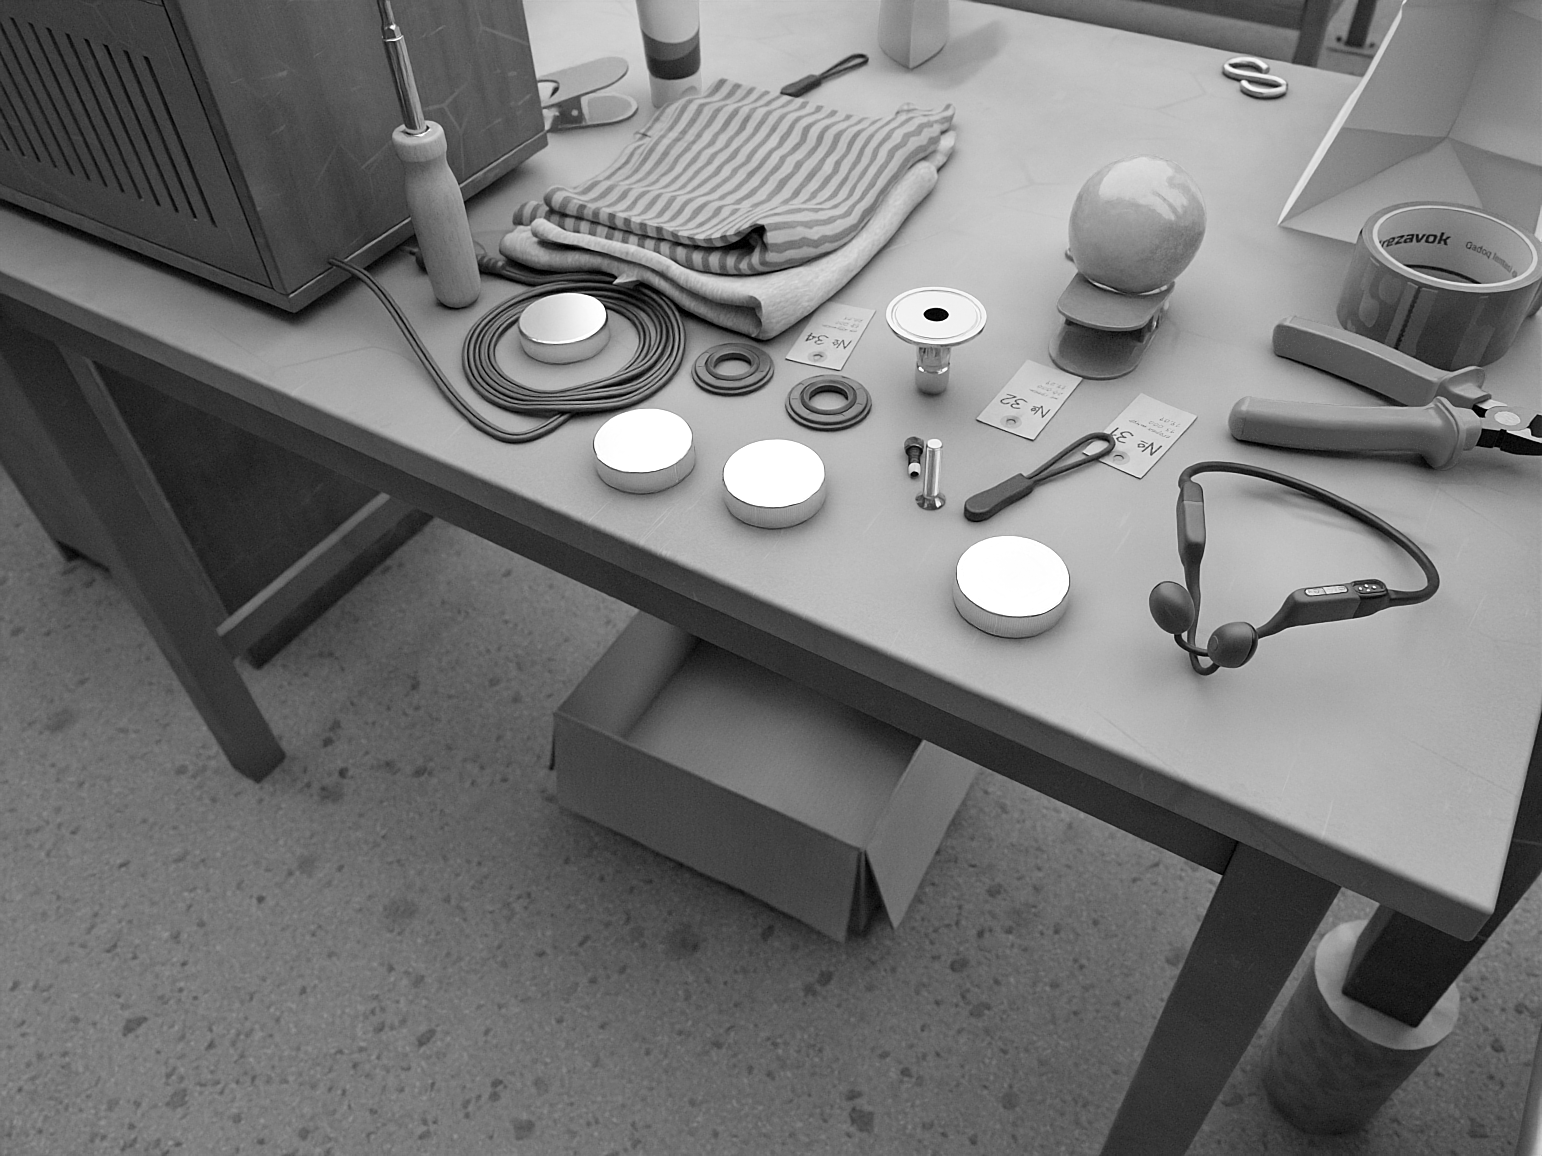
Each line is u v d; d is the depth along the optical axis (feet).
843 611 1.759
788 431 2.047
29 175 2.489
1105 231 2.088
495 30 2.444
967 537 1.856
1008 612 1.683
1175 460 1.963
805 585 1.798
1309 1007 3.314
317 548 4.555
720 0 3.357
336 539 4.586
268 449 4.636
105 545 3.738
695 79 2.867
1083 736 1.595
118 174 2.293
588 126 2.846
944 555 1.831
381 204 2.355
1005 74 2.971
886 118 2.631
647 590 2.292
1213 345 2.174
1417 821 1.485
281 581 4.441
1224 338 2.188
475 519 2.474
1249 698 1.625
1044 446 1.998
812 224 2.298
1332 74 2.913
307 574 4.514
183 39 1.915
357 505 5.158
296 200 2.184
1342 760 1.551
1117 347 2.165
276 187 2.138
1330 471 1.932
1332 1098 3.424
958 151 2.707
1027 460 1.975
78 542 5.221
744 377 2.128
